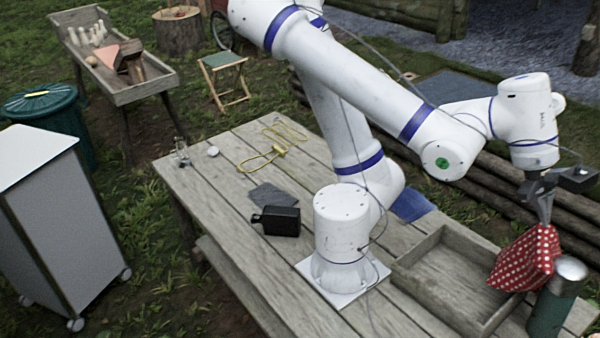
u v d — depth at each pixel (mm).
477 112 957
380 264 1351
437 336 1146
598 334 1825
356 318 1211
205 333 2054
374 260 1302
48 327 2145
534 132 897
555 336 1082
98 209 2072
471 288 1251
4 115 2796
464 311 1191
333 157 1290
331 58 952
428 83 3211
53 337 2095
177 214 2067
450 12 4603
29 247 1770
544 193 971
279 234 1490
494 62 4296
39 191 1769
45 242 1841
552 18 5217
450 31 4771
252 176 1796
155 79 2850
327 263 1243
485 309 1191
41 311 2229
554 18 5202
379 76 939
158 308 2192
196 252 2162
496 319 1096
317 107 1205
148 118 3885
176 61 4980
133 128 3754
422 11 4996
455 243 1355
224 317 2119
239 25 1019
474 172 2557
